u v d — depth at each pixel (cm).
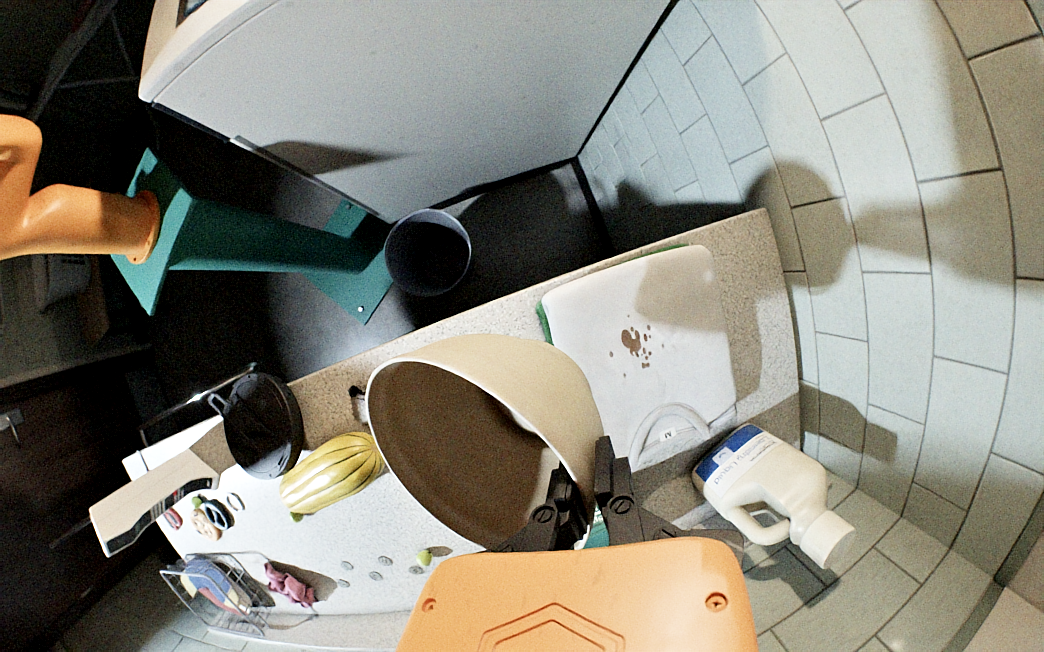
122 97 71.2
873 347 28.2
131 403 96.4
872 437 29.8
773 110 30.7
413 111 48.3
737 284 39.9
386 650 36.6
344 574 43.6
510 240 125.0
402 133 54.1
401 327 127.3
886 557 20.1
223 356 123.8
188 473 34.9
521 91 53.8
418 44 32.2
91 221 18.3
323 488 32.3
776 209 39.1
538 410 13.4
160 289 32.5
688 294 35.6
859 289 28.7
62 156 50.9
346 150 50.9
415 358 14.9
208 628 36.6
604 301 35.4
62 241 14.5
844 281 30.9
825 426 40.3
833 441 38.6
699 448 43.1
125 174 101.3
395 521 42.1
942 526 15.2
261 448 34.1
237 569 43.1
